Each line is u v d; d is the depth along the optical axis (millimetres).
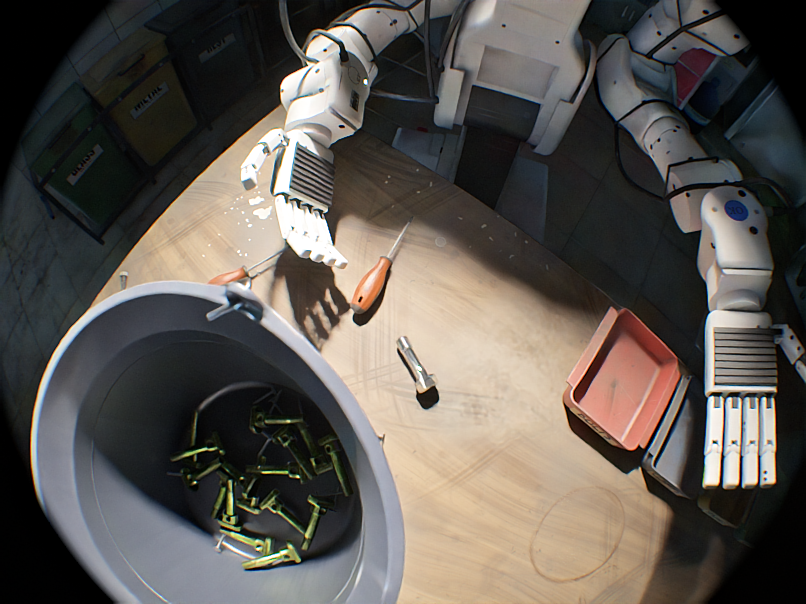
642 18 367
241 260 469
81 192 1096
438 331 456
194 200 494
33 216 1390
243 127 1597
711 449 218
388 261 460
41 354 1161
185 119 1414
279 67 1757
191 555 285
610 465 412
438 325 458
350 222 494
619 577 357
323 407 231
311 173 417
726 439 216
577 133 1714
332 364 435
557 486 402
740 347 242
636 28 387
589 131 1730
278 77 1724
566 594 351
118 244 1368
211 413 402
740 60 1438
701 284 1493
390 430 416
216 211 490
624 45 409
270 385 417
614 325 468
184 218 484
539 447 418
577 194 1580
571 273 492
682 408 435
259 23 1324
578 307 477
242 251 473
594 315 475
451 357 447
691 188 324
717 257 264
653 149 403
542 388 441
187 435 389
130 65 927
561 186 1586
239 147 528
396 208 505
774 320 1475
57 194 1208
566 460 413
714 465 205
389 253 469
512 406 432
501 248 496
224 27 1195
